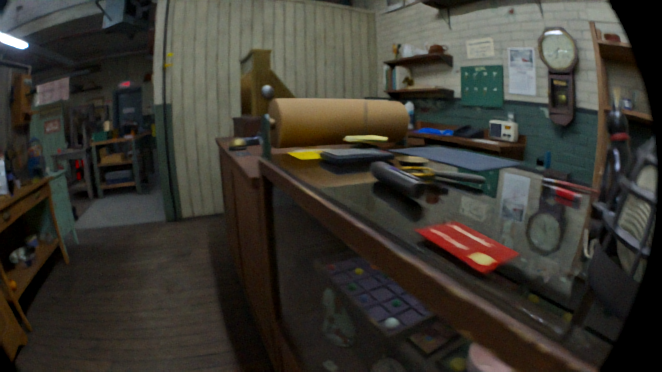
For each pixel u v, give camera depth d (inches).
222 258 80.68
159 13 87.14
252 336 49.60
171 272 70.97
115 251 79.10
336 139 33.73
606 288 3.55
